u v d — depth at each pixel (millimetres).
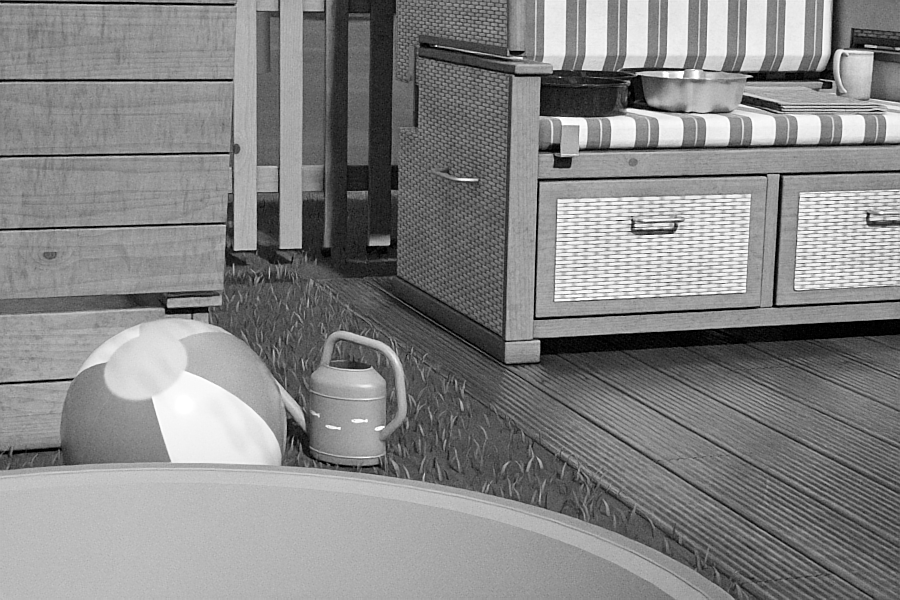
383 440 2921
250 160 4681
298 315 4066
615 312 3718
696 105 3817
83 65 2744
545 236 3633
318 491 2154
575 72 4154
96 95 2770
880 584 2411
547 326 3684
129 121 2805
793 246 3829
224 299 4257
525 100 3563
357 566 2138
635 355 3776
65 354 2951
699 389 3491
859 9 4461
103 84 2767
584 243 3661
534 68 3546
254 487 2169
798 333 4045
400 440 3088
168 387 2375
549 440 3101
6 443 2946
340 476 2170
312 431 2953
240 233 4709
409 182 4235
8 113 2739
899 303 3956
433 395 3326
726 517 2687
